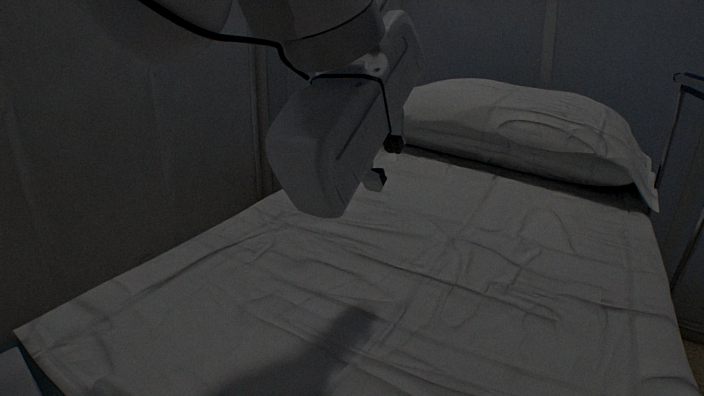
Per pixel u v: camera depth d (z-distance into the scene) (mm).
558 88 1267
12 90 1034
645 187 660
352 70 305
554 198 689
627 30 1077
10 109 1040
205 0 179
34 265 1196
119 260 1519
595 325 379
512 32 1289
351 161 301
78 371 311
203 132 1784
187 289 443
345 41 256
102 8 165
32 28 1041
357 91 291
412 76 369
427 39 1465
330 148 275
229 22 1751
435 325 398
